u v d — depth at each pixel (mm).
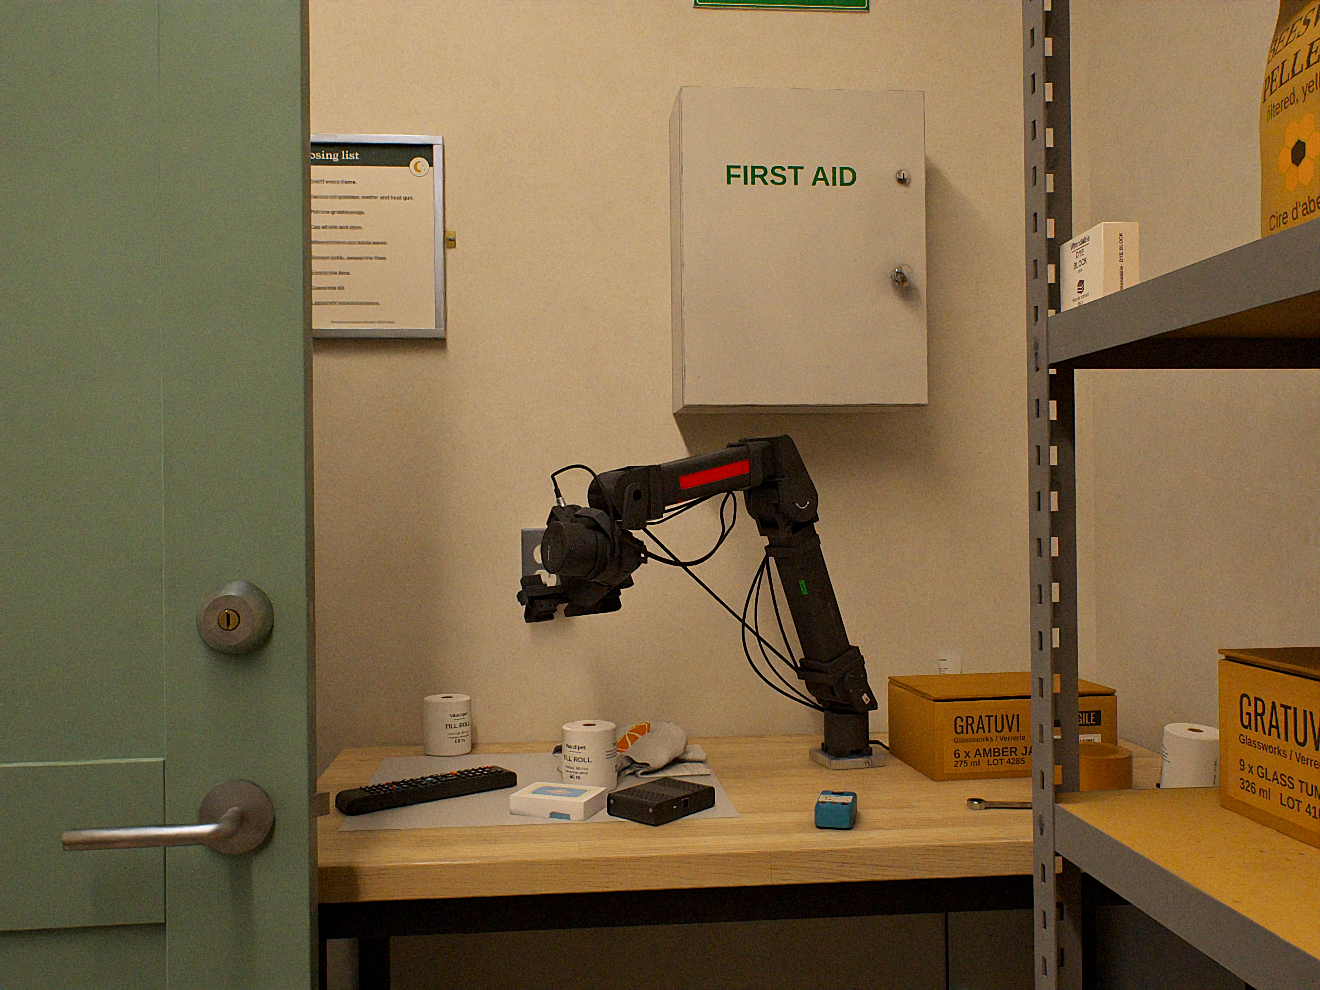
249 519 991
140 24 990
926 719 1505
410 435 1754
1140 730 1710
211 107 989
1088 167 1849
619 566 1359
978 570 1829
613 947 1776
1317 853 785
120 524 986
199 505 986
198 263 987
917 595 1821
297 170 998
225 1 991
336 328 1727
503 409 1766
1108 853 832
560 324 1774
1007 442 1835
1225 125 1480
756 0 1799
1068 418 960
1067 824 897
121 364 987
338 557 1744
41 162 980
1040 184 929
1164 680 1641
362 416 1748
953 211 1829
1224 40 1480
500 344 1766
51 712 978
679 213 1665
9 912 966
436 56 1760
